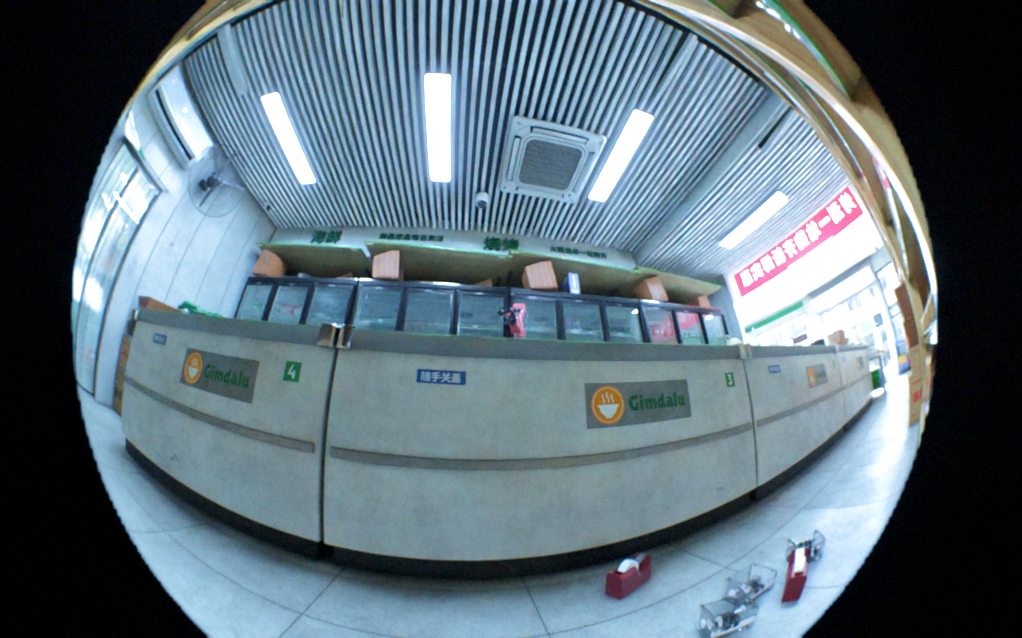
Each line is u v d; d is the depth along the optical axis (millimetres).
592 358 923
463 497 697
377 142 2220
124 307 819
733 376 1002
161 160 927
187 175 1363
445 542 633
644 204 2983
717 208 2633
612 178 2652
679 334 3237
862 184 609
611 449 813
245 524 516
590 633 345
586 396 874
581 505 729
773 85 951
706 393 946
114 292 670
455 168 2872
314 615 297
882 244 1940
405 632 338
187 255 1633
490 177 3015
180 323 673
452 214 3275
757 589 248
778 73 459
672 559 602
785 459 867
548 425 820
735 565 428
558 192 2823
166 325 661
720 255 3534
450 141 2290
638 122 1970
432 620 402
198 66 690
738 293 4698
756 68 905
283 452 641
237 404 656
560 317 3089
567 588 560
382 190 2831
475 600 511
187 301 1538
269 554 467
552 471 764
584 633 349
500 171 2663
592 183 2768
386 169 2799
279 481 600
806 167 1642
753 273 3505
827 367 1198
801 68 150
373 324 3020
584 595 511
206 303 2005
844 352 1351
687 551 622
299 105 1798
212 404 626
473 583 602
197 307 1693
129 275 858
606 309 3245
